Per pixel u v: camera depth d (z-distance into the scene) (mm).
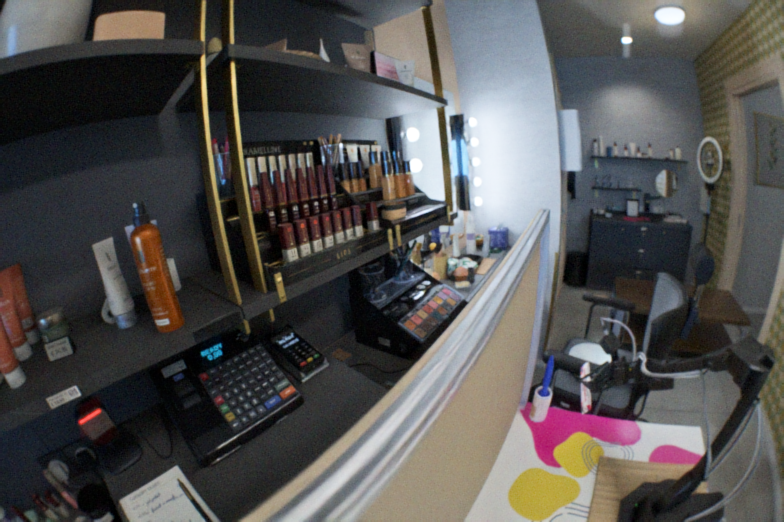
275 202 531
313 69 442
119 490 269
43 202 298
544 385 660
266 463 412
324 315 894
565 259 3181
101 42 183
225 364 512
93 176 376
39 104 193
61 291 336
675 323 616
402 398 141
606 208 2512
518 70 1403
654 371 400
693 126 1745
